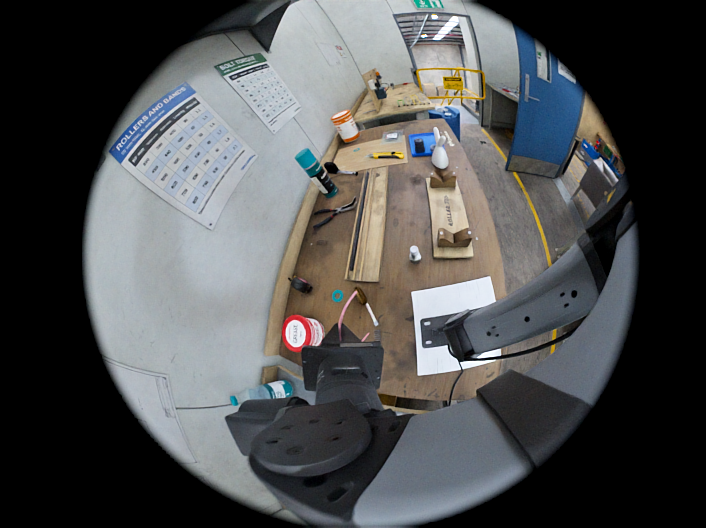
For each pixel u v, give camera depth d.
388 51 0.871
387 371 0.329
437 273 0.383
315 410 0.056
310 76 0.518
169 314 0.163
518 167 1.069
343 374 0.122
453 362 0.274
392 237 0.472
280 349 0.458
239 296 0.370
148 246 0.126
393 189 0.545
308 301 0.492
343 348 0.168
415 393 0.279
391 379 0.316
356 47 0.845
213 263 0.300
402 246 0.449
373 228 0.497
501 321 0.125
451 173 0.404
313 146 0.668
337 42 0.645
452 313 0.316
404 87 1.193
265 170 0.440
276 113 0.414
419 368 0.299
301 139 0.582
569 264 0.051
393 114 0.931
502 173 1.219
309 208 0.645
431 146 0.543
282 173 0.515
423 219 0.456
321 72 0.593
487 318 0.146
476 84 1.615
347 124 0.712
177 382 0.112
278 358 0.469
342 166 0.723
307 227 0.632
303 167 0.492
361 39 0.707
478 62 0.583
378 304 0.410
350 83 1.019
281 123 0.453
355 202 0.545
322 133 0.723
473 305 0.309
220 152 0.270
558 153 0.544
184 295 0.213
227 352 0.294
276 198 0.503
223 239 0.329
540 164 0.843
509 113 1.088
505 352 0.708
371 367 0.170
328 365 0.142
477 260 0.351
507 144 1.306
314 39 0.383
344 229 0.552
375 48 0.845
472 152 1.477
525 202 1.011
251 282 0.415
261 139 0.394
